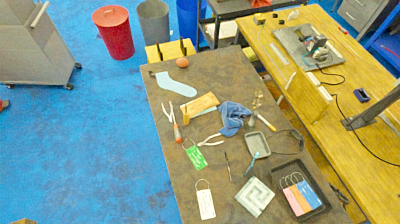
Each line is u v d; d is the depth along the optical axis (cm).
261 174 106.7
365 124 116.2
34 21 168.9
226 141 115.4
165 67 141.7
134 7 309.5
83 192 176.2
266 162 110.1
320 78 133.2
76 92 228.1
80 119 211.4
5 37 174.9
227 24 220.1
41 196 173.5
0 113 210.9
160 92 130.9
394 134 114.3
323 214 94.8
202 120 121.7
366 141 111.5
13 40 177.3
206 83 135.8
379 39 262.7
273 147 114.6
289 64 138.6
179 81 135.9
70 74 229.4
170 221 167.3
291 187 103.3
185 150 111.9
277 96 206.6
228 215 96.5
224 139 116.0
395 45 257.9
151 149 197.7
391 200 96.5
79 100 223.0
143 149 197.4
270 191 101.5
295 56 139.5
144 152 196.0
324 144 109.8
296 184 104.2
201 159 109.6
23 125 205.8
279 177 106.1
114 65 250.0
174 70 140.6
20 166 185.4
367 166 104.4
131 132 206.0
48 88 229.6
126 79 239.7
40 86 230.6
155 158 193.4
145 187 180.0
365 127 115.9
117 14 222.5
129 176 184.2
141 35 278.7
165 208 172.1
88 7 305.8
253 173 106.9
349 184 99.9
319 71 136.3
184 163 108.3
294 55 139.9
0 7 154.1
